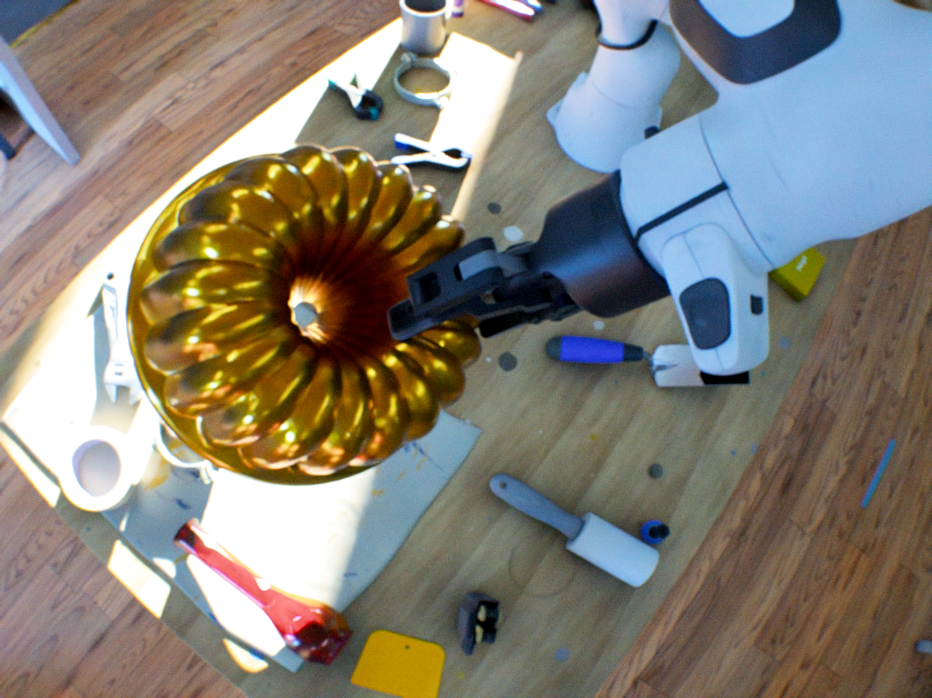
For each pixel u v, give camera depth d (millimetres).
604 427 754
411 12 847
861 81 190
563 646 656
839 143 200
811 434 1715
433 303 315
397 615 651
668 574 697
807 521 1617
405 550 678
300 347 334
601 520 674
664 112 954
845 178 205
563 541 700
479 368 762
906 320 1921
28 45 1939
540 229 841
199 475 677
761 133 225
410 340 374
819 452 1697
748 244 244
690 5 240
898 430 1759
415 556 677
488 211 841
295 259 345
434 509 698
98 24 1999
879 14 190
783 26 206
